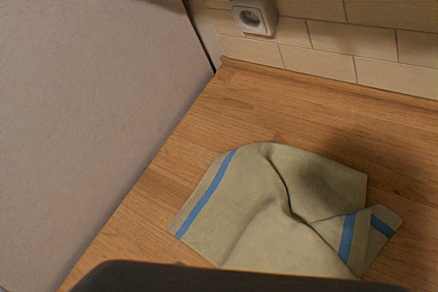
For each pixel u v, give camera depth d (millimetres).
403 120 661
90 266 654
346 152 654
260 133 748
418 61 615
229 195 668
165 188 726
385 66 662
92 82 684
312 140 696
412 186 572
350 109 717
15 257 598
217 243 610
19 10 573
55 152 639
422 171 583
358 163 631
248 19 754
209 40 939
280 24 748
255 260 548
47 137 625
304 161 653
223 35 877
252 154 683
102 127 709
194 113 851
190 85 891
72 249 679
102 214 726
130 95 755
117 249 662
